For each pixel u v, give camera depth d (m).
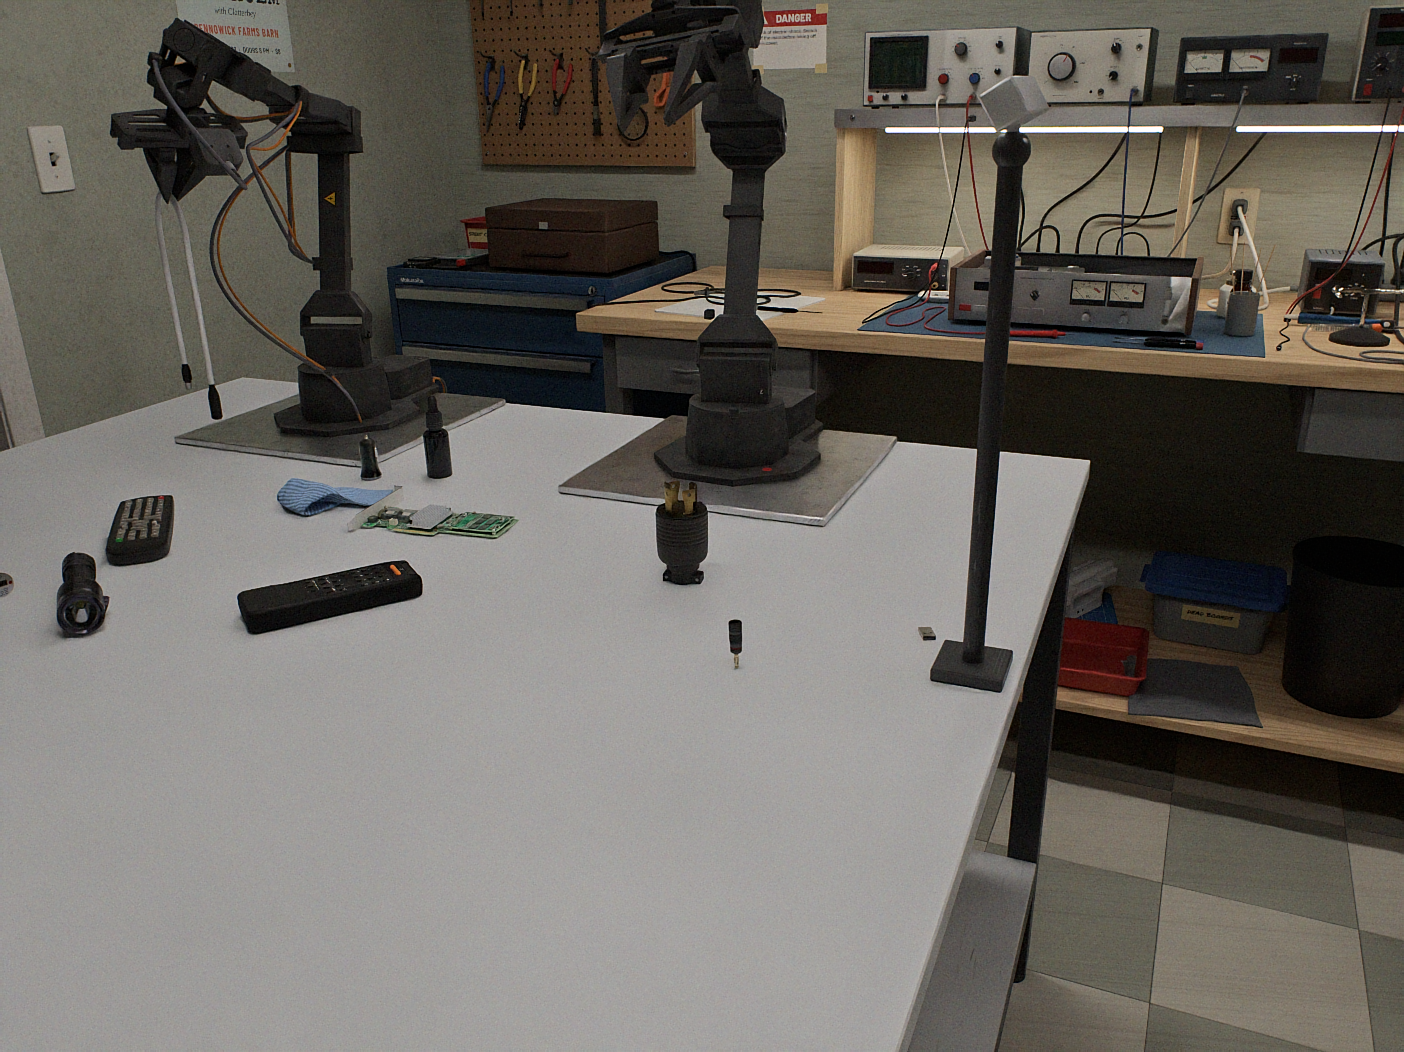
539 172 3.000
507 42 2.888
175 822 0.791
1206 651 2.379
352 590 1.099
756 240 1.466
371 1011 0.625
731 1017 0.616
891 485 1.429
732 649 0.975
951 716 0.905
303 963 0.660
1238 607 2.325
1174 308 1.938
